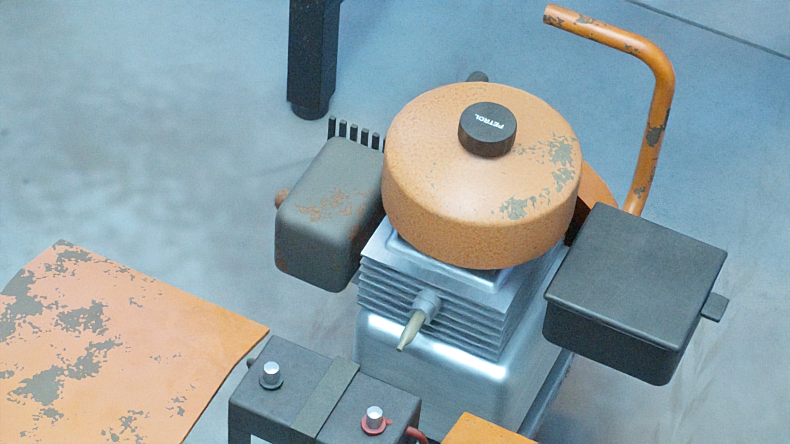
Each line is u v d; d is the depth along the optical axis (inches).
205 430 88.26
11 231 95.44
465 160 68.67
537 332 74.01
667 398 90.98
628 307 69.42
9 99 101.41
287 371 66.68
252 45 105.16
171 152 99.57
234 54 104.62
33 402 66.86
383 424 65.20
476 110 68.96
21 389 67.20
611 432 89.50
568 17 78.50
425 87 103.78
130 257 94.78
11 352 68.24
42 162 98.60
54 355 68.26
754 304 95.09
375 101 102.87
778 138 102.77
